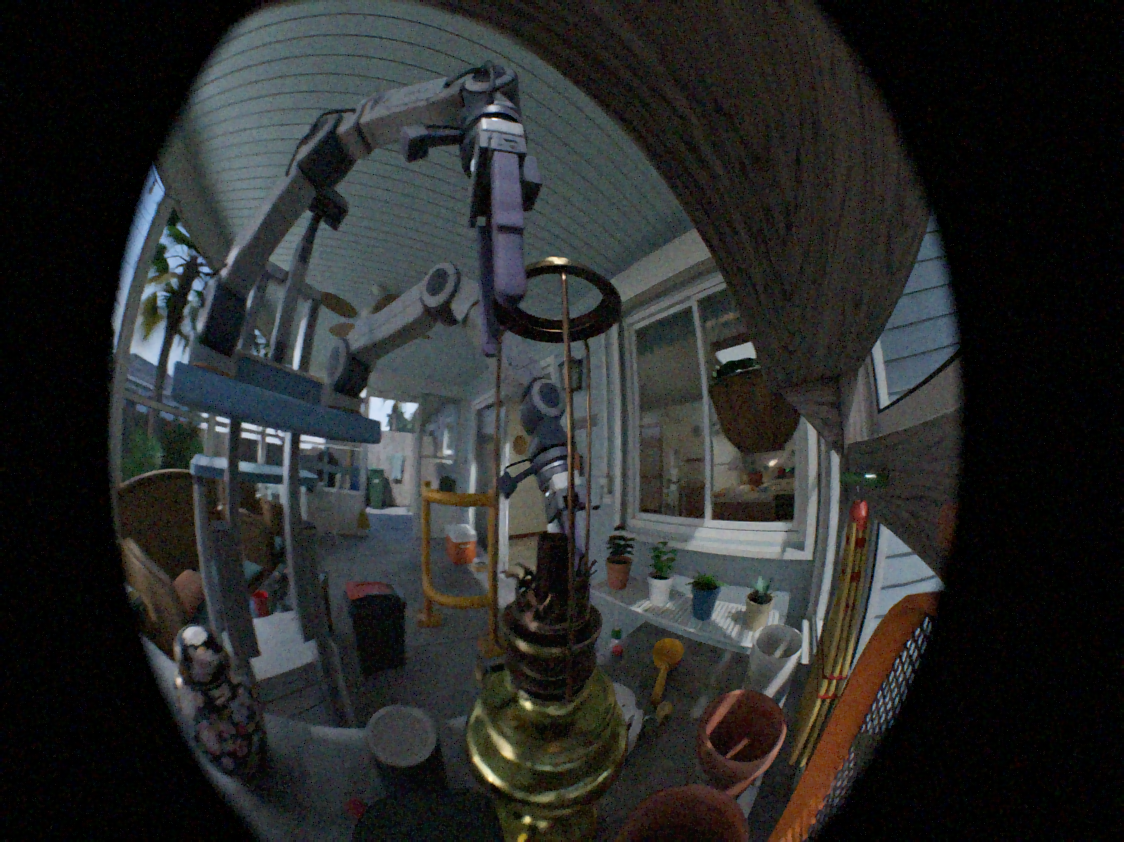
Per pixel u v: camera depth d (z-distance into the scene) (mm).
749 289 129
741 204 77
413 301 478
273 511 1666
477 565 3234
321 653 437
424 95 178
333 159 206
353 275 1717
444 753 200
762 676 174
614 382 1757
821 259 72
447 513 4701
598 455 1933
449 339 3075
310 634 421
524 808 77
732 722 144
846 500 164
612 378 1867
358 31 269
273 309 1767
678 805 78
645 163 967
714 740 144
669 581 1022
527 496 5229
